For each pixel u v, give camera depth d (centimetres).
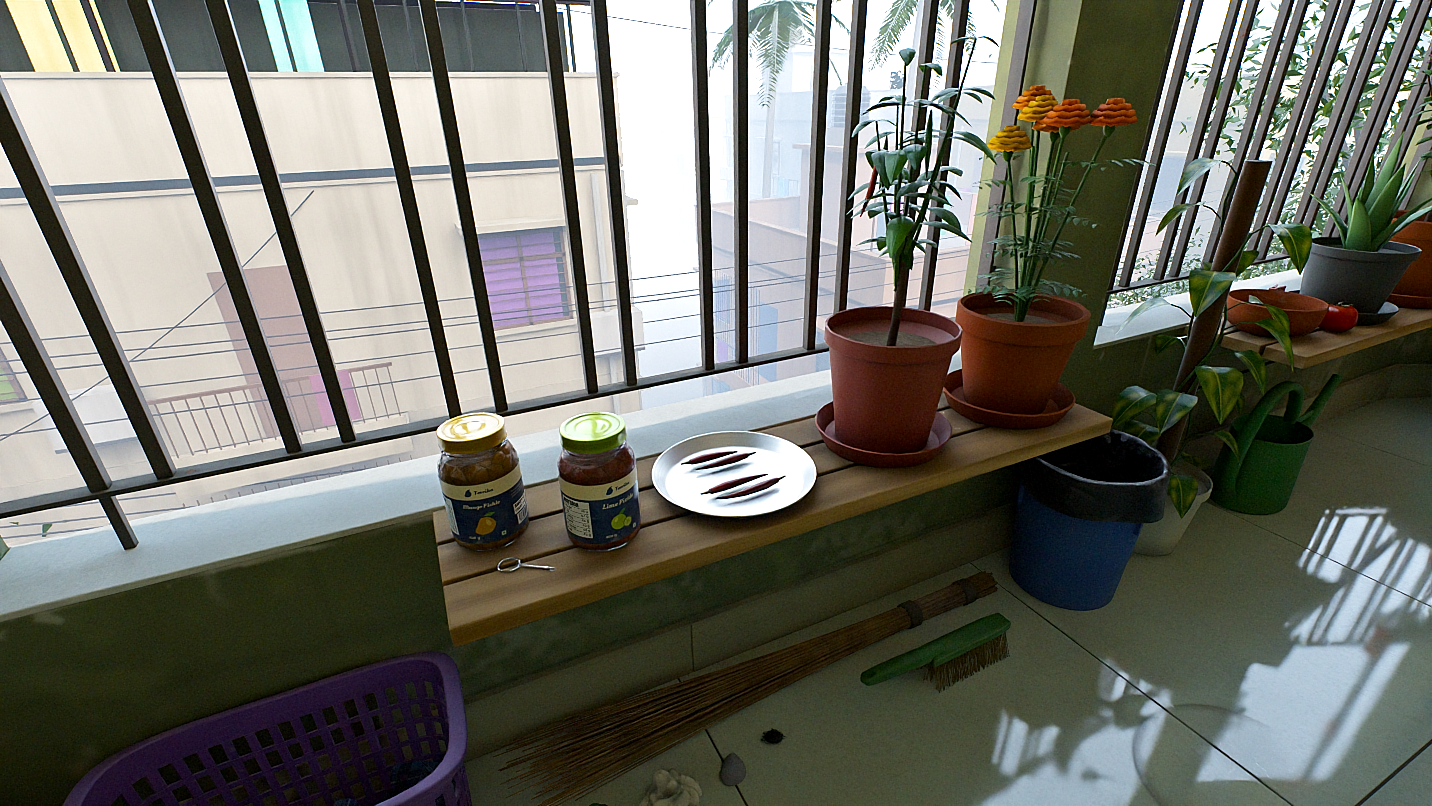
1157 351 121.3
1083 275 105.5
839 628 106.8
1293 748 85.7
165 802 67.4
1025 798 80.3
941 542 114.7
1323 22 119.4
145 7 51.4
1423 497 137.9
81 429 60.5
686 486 74.2
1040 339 79.3
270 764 74.8
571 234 72.9
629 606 89.7
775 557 98.9
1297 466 129.3
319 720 72.6
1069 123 71.0
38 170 52.6
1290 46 116.3
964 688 95.5
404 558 72.3
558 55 65.5
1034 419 83.6
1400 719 89.3
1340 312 115.3
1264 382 103.4
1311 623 105.8
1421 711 90.4
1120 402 115.6
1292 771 82.8
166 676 65.9
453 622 55.3
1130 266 120.2
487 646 81.8
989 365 84.5
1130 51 91.2
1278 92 119.7
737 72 74.2
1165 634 104.2
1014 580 116.2
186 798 71.9
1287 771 82.8
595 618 87.9
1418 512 133.0
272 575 66.7
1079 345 112.3
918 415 75.4
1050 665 99.0
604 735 84.7
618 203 73.9
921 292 101.0
